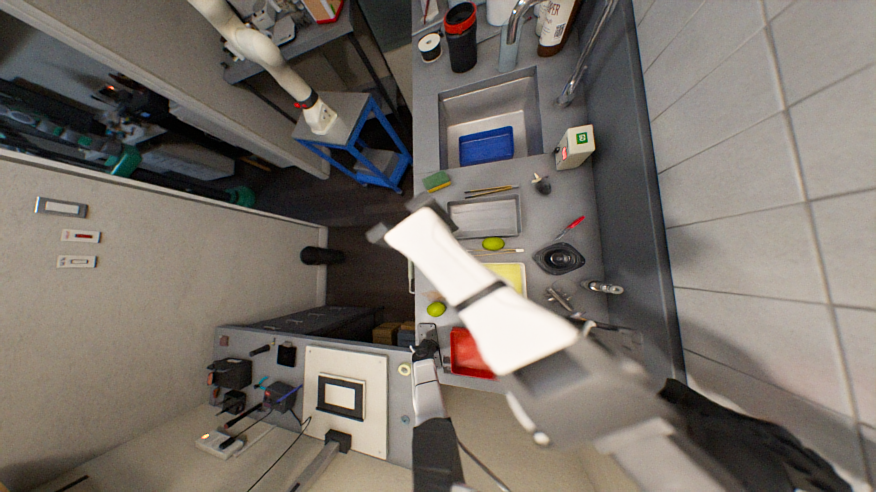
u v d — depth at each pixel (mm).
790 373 204
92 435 740
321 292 1801
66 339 702
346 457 732
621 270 425
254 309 1280
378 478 658
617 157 421
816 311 186
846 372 173
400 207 1696
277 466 702
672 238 323
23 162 665
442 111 748
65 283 705
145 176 1640
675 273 321
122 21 845
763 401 225
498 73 616
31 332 649
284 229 1500
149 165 2764
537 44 588
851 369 170
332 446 700
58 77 1493
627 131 390
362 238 1785
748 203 230
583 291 497
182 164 2107
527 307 115
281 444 789
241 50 681
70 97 1667
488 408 971
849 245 168
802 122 189
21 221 642
